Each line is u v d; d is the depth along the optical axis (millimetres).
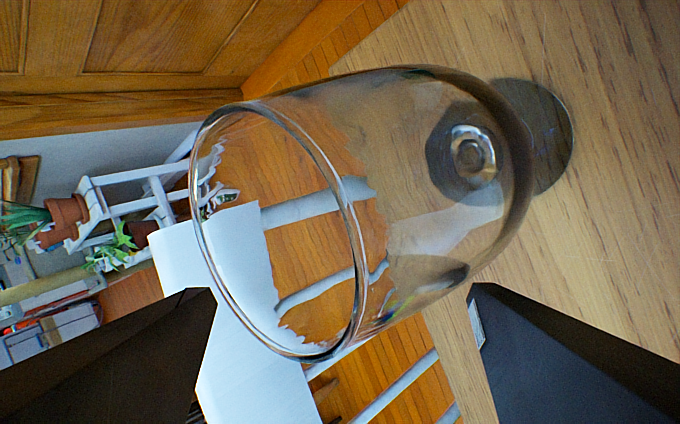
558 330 70
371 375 1530
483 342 100
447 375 287
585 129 184
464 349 270
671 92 160
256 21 1132
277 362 320
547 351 68
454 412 420
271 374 315
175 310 88
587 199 192
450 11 211
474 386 273
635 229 182
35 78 998
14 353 4224
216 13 1035
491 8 196
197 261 276
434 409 1345
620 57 167
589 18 171
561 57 182
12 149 1159
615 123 175
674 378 51
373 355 1487
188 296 99
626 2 161
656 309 185
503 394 88
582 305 208
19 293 1819
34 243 1578
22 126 1039
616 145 177
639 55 163
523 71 195
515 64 196
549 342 67
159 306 90
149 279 3148
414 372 409
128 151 1559
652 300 185
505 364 87
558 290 214
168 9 946
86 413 58
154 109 1303
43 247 1544
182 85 1351
